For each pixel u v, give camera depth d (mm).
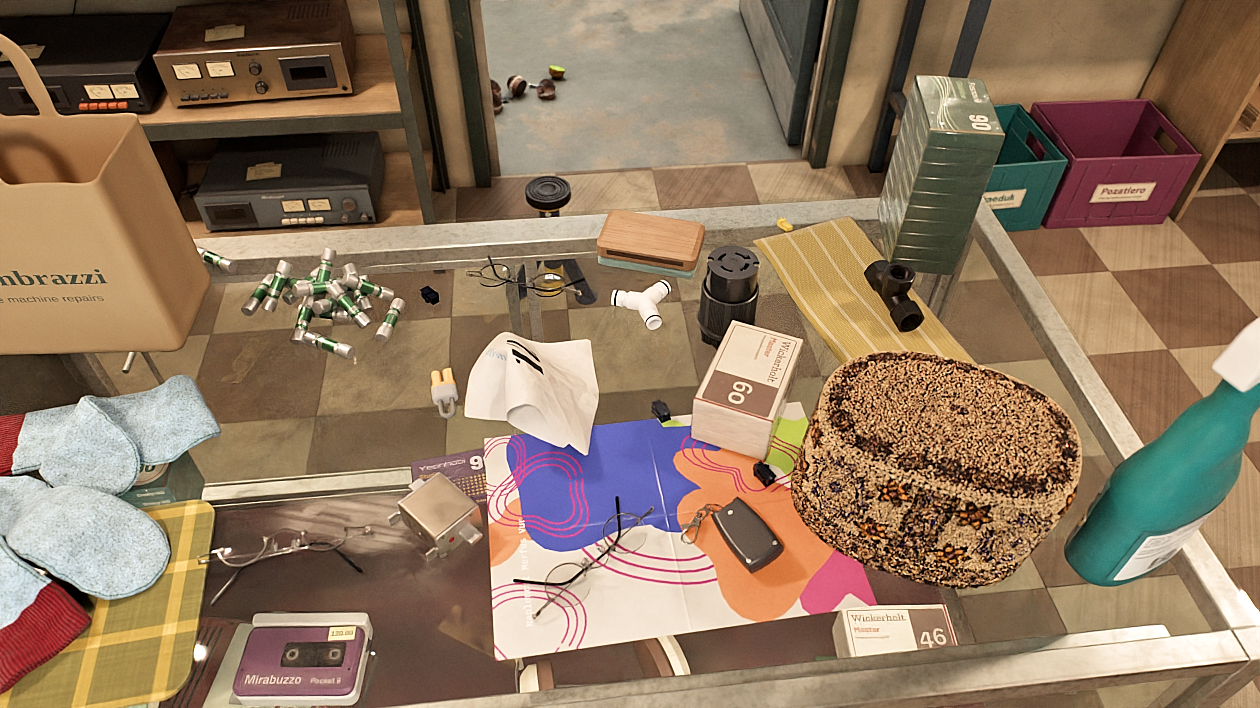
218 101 2000
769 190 2656
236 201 2194
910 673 652
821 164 2726
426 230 1009
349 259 986
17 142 805
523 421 759
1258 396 555
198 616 664
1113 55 2576
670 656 836
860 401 670
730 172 2719
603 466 769
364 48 2214
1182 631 1680
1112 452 811
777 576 697
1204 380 2135
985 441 634
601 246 936
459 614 1184
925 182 869
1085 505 1878
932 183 869
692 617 672
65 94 1928
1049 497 614
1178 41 2496
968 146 837
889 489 637
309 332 862
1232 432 582
